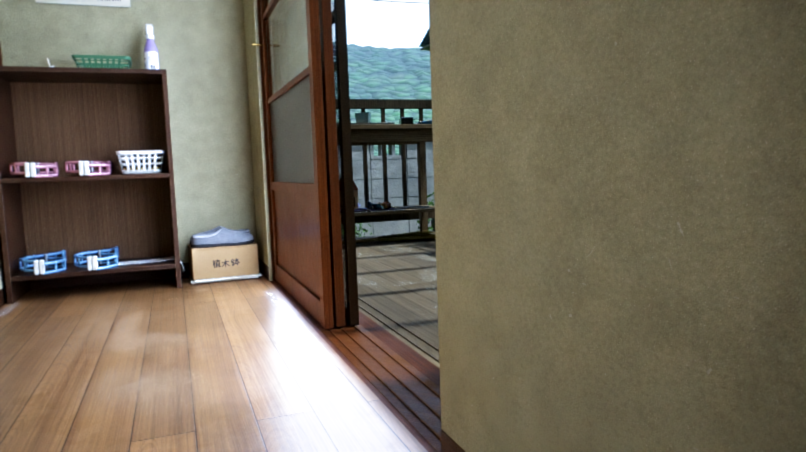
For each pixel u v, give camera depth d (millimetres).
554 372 625
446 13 805
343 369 1392
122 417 1157
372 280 2494
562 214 594
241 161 2816
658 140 471
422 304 2025
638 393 510
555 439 631
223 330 1777
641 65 482
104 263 2512
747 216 402
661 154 469
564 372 608
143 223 2673
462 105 779
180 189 2734
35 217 2528
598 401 561
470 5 741
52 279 2584
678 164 454
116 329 1833
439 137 852
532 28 621
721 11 410
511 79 665
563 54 575
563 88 579
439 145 854
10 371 1463
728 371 424
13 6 2461
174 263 2467
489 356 756
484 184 738
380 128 3527
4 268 2257
